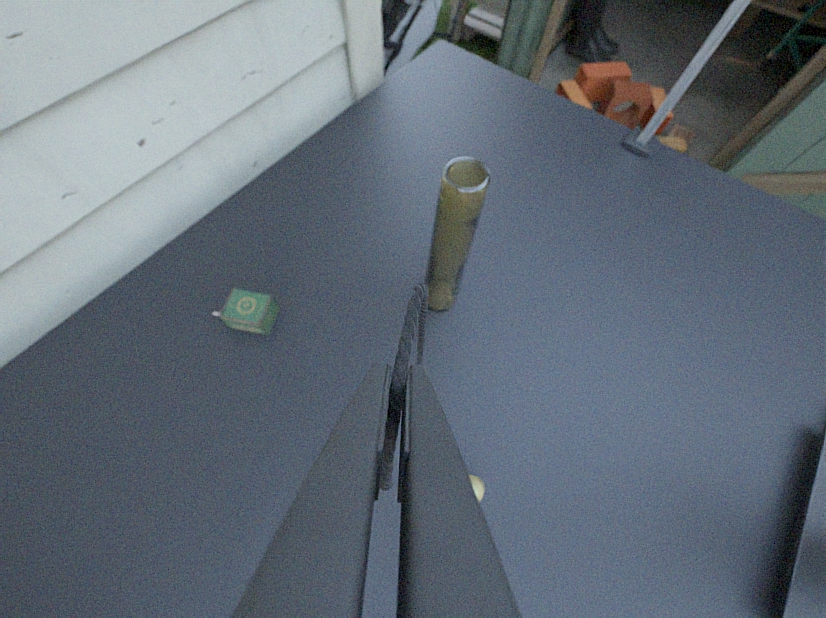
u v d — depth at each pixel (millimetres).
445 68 894
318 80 830
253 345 567
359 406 93
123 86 540
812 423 542
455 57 915
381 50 906
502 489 490
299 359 559
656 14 2619
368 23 823
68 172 540
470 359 568
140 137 592
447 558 62
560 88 2072
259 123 766
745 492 498
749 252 677
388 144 771
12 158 484
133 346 560
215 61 624
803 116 1269
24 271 568
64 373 538
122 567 439
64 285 624
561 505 484
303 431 514
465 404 538
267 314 558
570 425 529
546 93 864
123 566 440
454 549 63
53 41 452
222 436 507
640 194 732
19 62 438
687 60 2380
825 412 550
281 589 55
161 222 704
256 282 616
